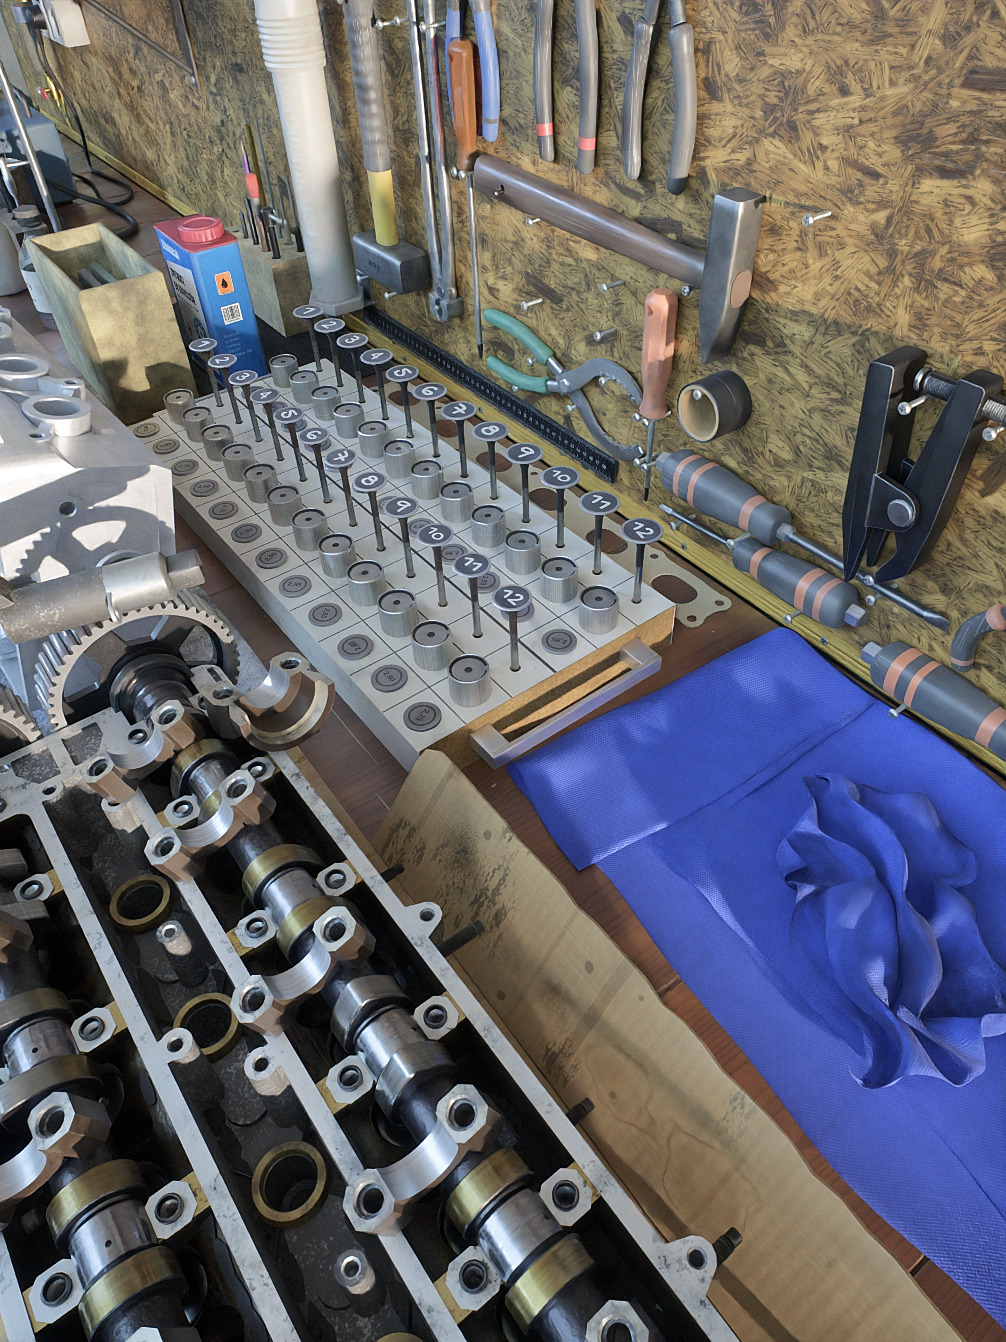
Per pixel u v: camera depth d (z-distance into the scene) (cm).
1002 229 49.9
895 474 61.1
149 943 51.4
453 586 77.1
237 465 88.7
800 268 61.6
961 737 67.5
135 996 43.4
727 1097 44.2
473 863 56.6
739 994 55.0
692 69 61.0
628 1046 48.1
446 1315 33.6
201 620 57.6
